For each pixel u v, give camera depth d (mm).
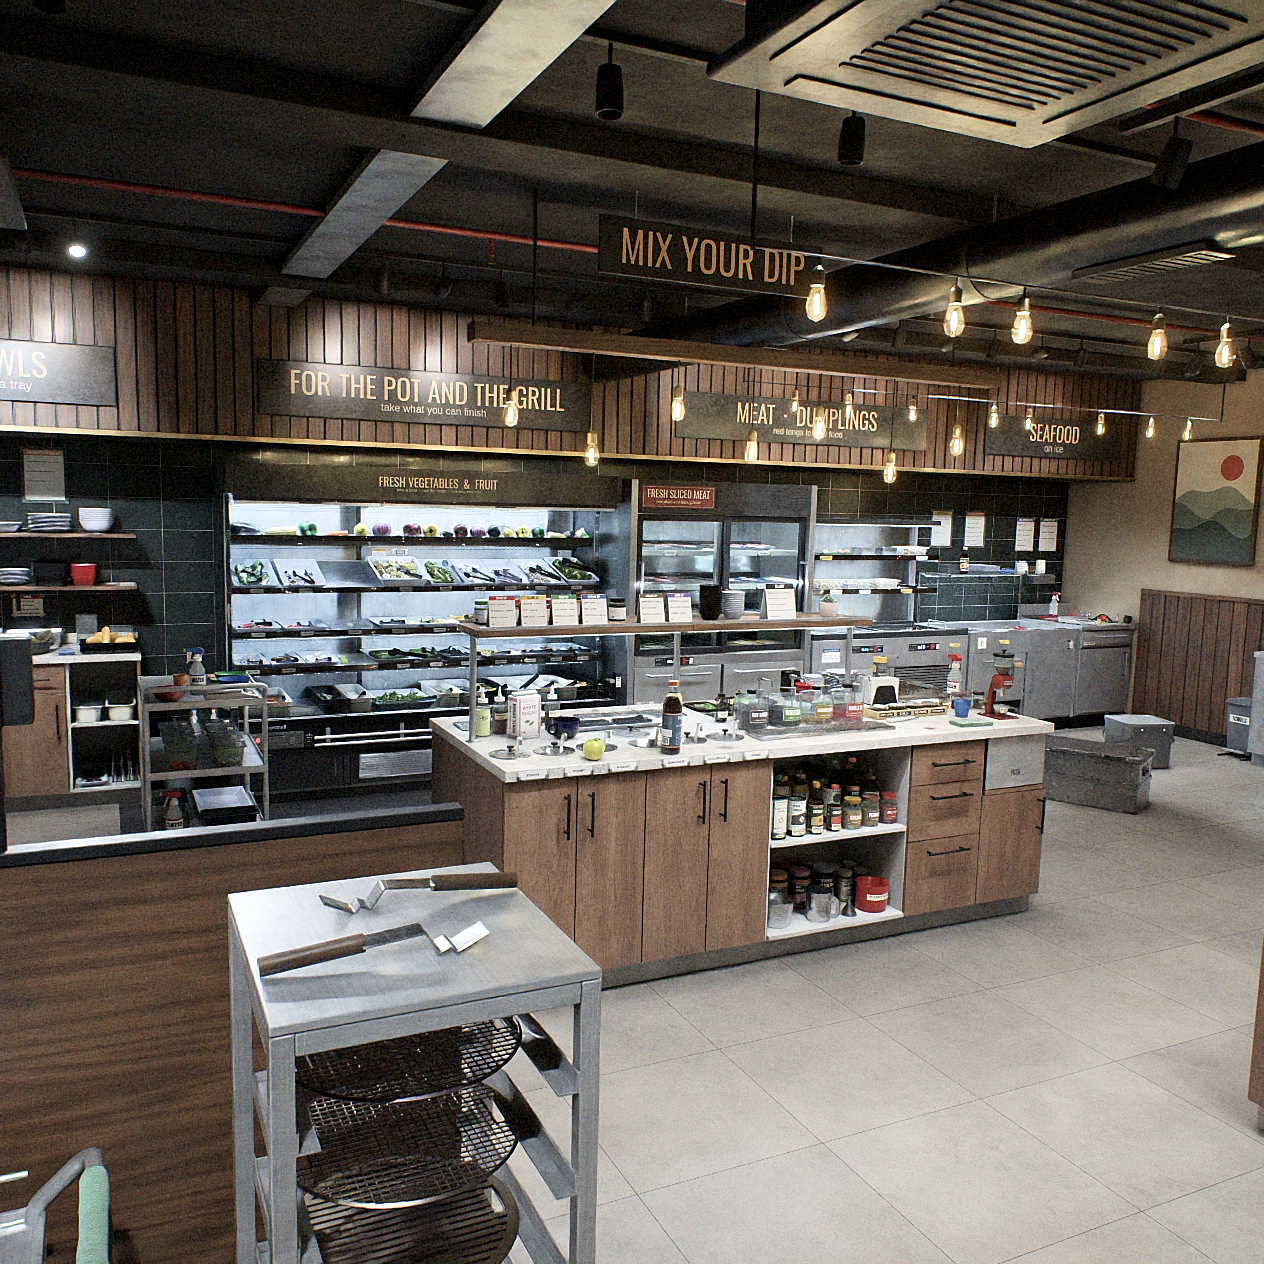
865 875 4805
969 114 2470
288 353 6439
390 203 4104
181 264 5248
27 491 6550
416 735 6849
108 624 6832
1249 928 4936
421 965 1226
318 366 6482
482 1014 1173
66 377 5925
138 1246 1693
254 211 4540
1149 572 9448
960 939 4726
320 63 2972
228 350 6278
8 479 6505
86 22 2749
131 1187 1677
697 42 2778
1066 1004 4123
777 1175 3023
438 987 1172
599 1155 3095
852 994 4164
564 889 3975
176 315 6149
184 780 6735
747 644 7939
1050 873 5625
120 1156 1665
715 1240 2749
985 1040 3826
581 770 3919
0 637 1539
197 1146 1713
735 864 4287
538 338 4135
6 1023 1575
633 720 4645
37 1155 1614
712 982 4238
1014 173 3783
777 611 4721
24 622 6631
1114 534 9763
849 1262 2680
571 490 7153
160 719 7029
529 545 7478
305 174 4000
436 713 6882
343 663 6965
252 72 2975
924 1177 3030
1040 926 4898
